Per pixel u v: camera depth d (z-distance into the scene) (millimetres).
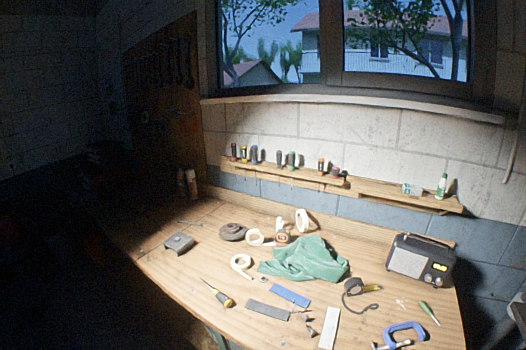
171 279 719
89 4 1598
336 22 666
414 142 687
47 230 1651
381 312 542
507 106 429
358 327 509
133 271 1611
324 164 877
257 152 1044
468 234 637
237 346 656
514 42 338
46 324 1006
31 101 1402
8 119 1215
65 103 1764
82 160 2094
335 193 924
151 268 765
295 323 551
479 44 411
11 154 1305
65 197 1944
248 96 961
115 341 1079
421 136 664
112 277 1682
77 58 1734
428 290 575
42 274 1371
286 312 586
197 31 1045
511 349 528
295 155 938
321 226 1015
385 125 732
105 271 1741
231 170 1225
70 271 1639
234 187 1289
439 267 543
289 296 647
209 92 1148
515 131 425
